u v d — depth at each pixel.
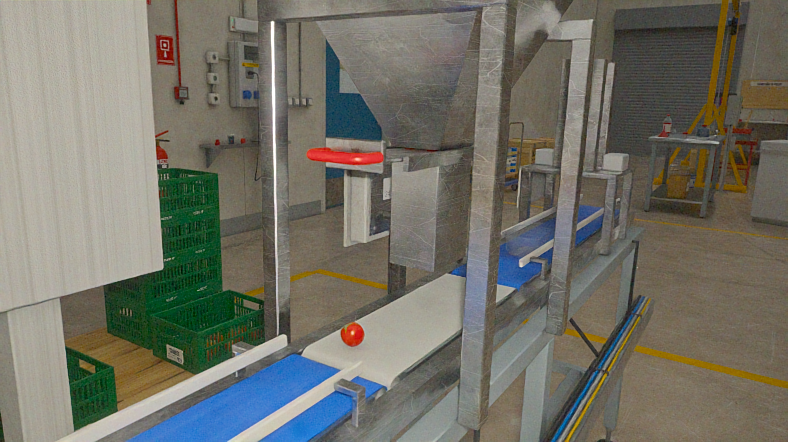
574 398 1.222
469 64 0.722
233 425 0.602
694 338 2.959
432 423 0.704
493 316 0.677
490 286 0.654
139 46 0.695
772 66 11.906
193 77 4.307
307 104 5.371
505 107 0.616
